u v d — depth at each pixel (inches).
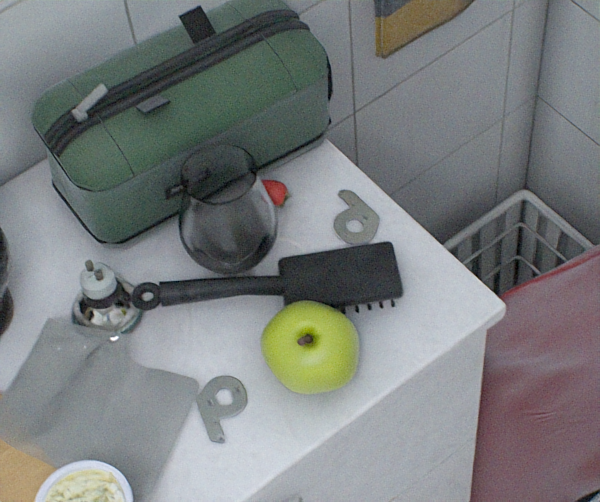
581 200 72.34
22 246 46.33
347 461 44.84
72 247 46.15
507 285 78.67
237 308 44.25
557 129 70.22
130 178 42.50
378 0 49.88
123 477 39.27
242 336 43.64
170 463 41.29
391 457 47.25
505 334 48.90
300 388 40.89
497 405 56.13
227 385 42.52
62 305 44.84
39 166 48.27
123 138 42.50
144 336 43.92
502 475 60.63
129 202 43.80
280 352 40.50
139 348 43.68
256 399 42.30
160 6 47.20
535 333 49.94
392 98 61.10
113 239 44.88
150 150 42.46
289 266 43.56
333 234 45.62
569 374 55.82
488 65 64.68
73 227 46.62
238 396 42.27
